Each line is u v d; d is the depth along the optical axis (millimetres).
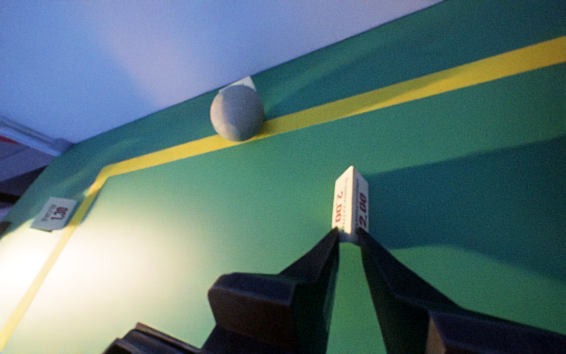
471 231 100
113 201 249
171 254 167
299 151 175
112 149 345
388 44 210
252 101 172
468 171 116
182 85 311
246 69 287
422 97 157
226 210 170
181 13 224
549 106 118
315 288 62
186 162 234
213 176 201
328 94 203
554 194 96
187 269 153
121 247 196
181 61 276
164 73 292
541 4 162
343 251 118
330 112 187
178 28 238
